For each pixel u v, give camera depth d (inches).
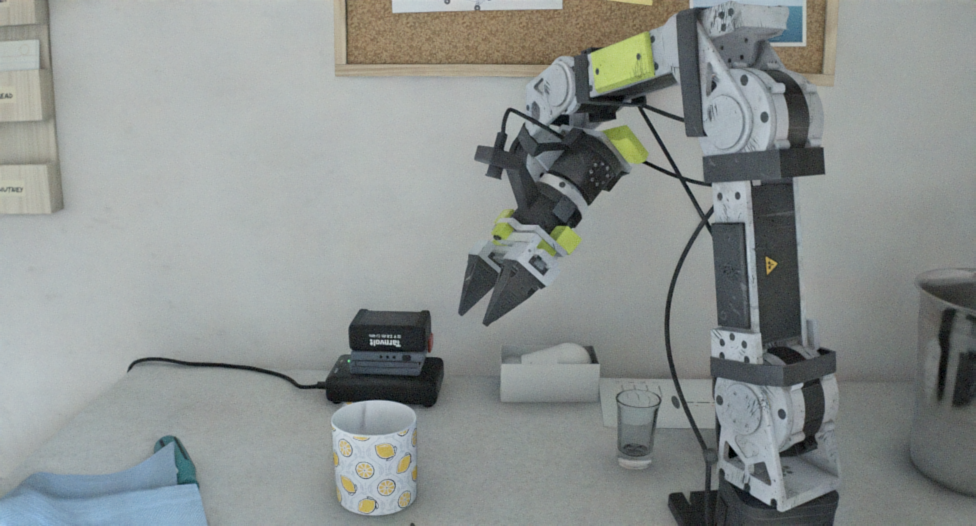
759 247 26.11
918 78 40.71
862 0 39.94
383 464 30.31
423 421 38.95
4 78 41.74
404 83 42.27
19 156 43.91
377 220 44.12
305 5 41.52
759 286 26.16
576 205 33.52
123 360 46.98
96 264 45.60
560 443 36.87
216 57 42.40
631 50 29.26
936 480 32.38
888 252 43.07
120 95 43.13
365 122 42.87
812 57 40.51
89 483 32.24
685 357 45.12
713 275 43.90
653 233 43.52
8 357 47.42
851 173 42.15
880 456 35.08
